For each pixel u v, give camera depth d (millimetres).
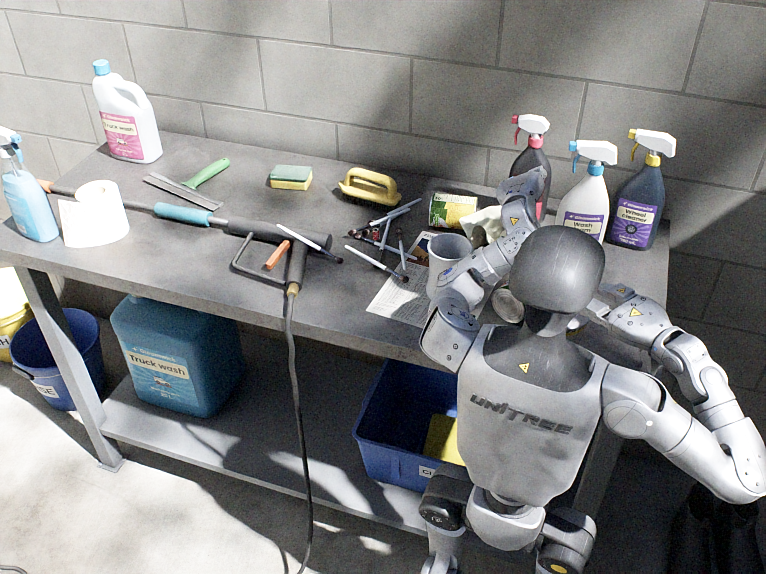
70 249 1554
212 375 1996
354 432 1784
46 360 2409
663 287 1438
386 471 1851
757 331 1756
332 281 1461
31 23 1911
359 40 1624
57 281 2654
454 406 2073
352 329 1352
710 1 1325
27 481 2139
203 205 1670
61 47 1930
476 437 1062
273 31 1683
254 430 2040
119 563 1935
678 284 1749
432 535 1422
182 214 1603
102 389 2398
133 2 1760
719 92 1426
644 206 1459
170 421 2067
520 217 1173
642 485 2115
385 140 1773
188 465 2186
